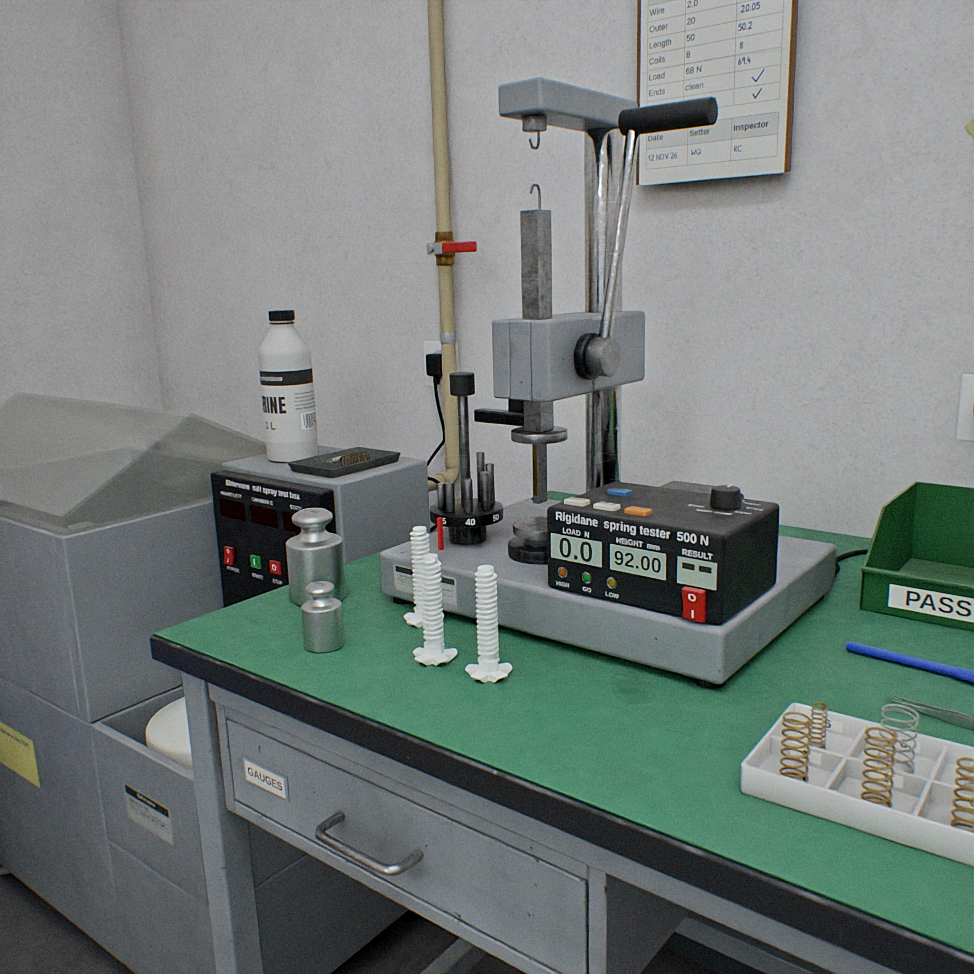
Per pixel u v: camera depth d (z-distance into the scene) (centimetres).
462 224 153.7
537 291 90.2
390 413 173.4
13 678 153.9
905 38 107.6
